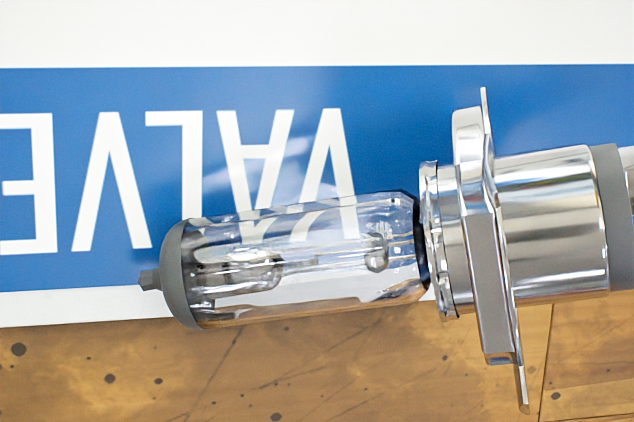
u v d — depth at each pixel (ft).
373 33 0.562
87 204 0.554
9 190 0.541
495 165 0.507
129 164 0.552
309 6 0.549
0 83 0.523
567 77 0.598
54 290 0.566
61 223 0.554
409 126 0.584
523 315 0.651
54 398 0.593
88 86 0.534
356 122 0.576
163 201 0.563
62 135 0.539
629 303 0.668
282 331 0.614
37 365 0.584
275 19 0.546
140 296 0.579
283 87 0.559
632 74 0.607
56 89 0.531
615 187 0.485
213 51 0.544
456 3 0.568
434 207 0.495
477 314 0.486
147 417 0.611
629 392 0.691
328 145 0.576
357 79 0.568
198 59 0.543
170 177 0.560
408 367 0.643
